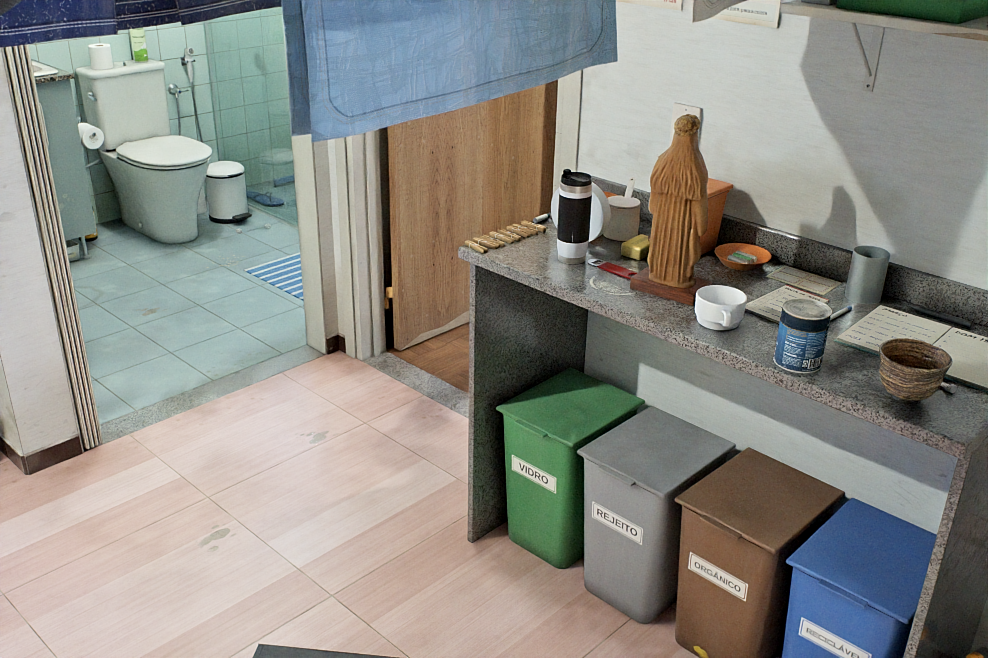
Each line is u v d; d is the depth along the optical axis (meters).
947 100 1.944
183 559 2.687
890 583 2.004
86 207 4.419
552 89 3.921
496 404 2.637
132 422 3.304
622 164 2.559
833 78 2.092
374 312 3.668
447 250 3.789
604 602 2.565
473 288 2.421
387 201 3.728
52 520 2.828
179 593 2.566
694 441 2.465
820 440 2.397
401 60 1.074
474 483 2.683
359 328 3.661
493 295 2.478
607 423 2.537
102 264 4.502
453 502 2.939
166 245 4.722
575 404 2.616
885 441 2.274
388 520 2.856
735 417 2.557
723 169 2.351
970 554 1.918
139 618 2.482
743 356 1.875
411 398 3.478
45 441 3.031
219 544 2.746
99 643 2.404
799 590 2.077
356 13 1.005
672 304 2.080
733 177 2.339
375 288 3.631
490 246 2.345
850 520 2.188
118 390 3.491
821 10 1.841
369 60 1.037
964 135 1.942
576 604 2.556
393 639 2.433
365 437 3.248
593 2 1.275
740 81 2.247
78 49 4.612
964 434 1.640
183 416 3.344
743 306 1.958
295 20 1.002
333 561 2.691
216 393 3.485
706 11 1.510
